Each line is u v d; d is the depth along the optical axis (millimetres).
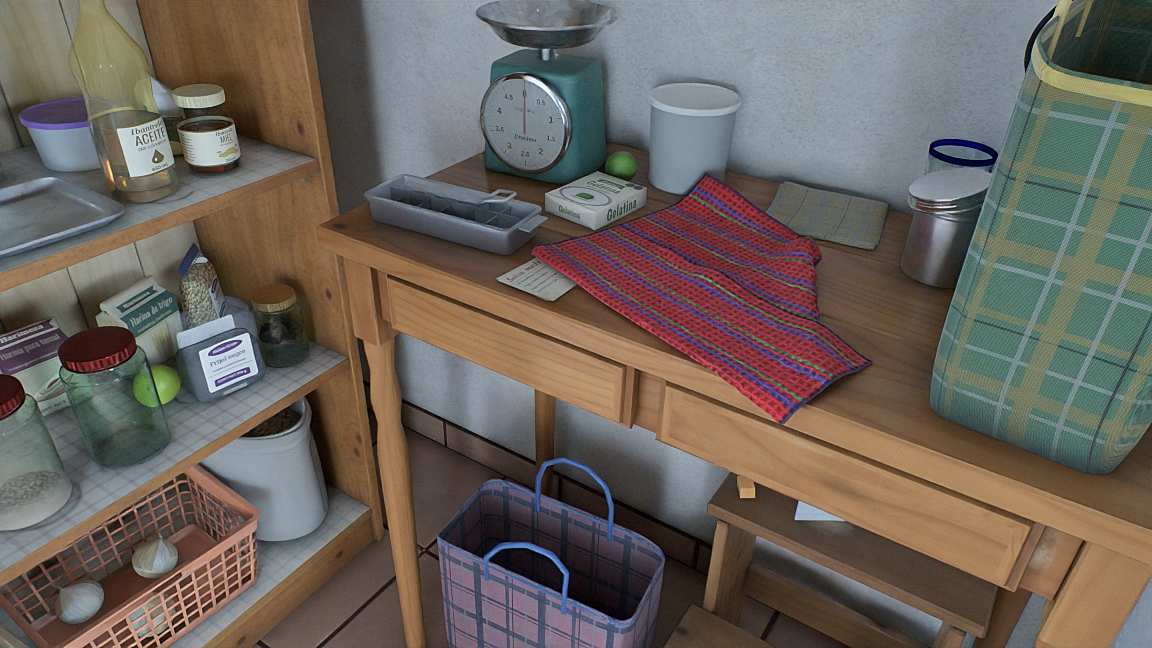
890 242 1021
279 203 1372
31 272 955
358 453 1600
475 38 1394
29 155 1233
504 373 955
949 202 869
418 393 1958
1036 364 644
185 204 1103
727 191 1065
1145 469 671
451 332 976
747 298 873
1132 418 619
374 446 1978
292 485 1510
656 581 1287
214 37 1270
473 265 937
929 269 918
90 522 1125
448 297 957
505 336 925
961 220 876
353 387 1502
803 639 1547
